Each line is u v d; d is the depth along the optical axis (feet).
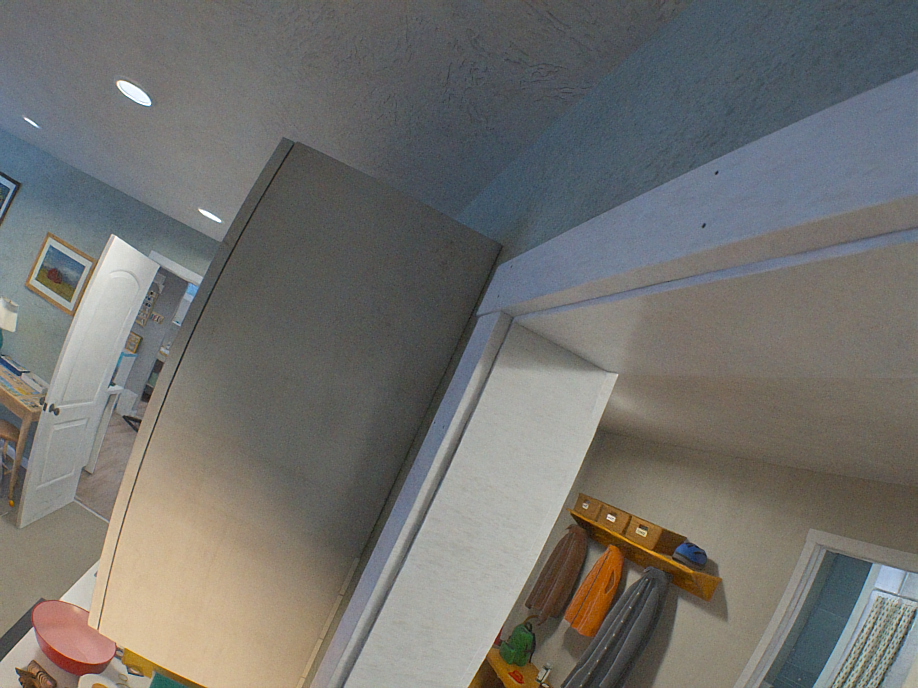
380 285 2.092
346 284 2.056
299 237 2.013
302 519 1.965
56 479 8.959
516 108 2.459
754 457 8.221
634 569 10.102
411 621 1.508
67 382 8.418
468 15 1.904
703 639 7.302
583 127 1.907
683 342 1.108
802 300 0.667
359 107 3.080
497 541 1.594
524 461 1.628
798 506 6.979
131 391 21.057
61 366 7.918
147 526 1.783
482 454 1.593
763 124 0.772
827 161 0.510
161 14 2.534
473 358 1.678
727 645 6.738
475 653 1.557
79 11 2.623
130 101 4.387
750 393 5.016
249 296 1.952
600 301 1.136
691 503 9.571
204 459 1.873
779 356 0.902
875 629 8.334
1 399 8.106
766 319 0.792
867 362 0.707
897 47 0.445
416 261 2.134
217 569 1.853
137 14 2.578
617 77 1.772
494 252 2.223
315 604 1.954
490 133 2.800
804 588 6.101
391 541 1.564
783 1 0.796
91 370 9.450
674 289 0.878
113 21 2.726
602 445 13.805
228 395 1.914
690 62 1.182
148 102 4.224
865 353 0.685
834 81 0.594
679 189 0.876
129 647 1.693
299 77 2.943
